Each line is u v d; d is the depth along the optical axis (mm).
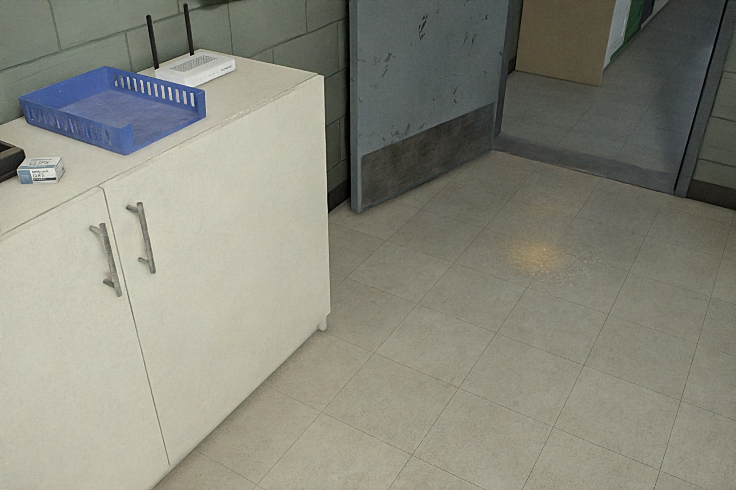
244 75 1814
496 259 2681
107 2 1690
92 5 1655
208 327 1706
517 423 1971
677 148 3564
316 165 1922
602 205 3046
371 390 2081
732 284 2547
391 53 2687
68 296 1288
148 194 1393
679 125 3824
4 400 1227
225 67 1803
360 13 2486
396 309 2414
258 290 1854
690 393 2071
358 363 2181
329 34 2579
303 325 2133
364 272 2602
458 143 3262
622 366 2172
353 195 2919
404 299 2463
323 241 2086
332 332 2307
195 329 1662
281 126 1723
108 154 1405
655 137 3680
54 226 1214
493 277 2579
